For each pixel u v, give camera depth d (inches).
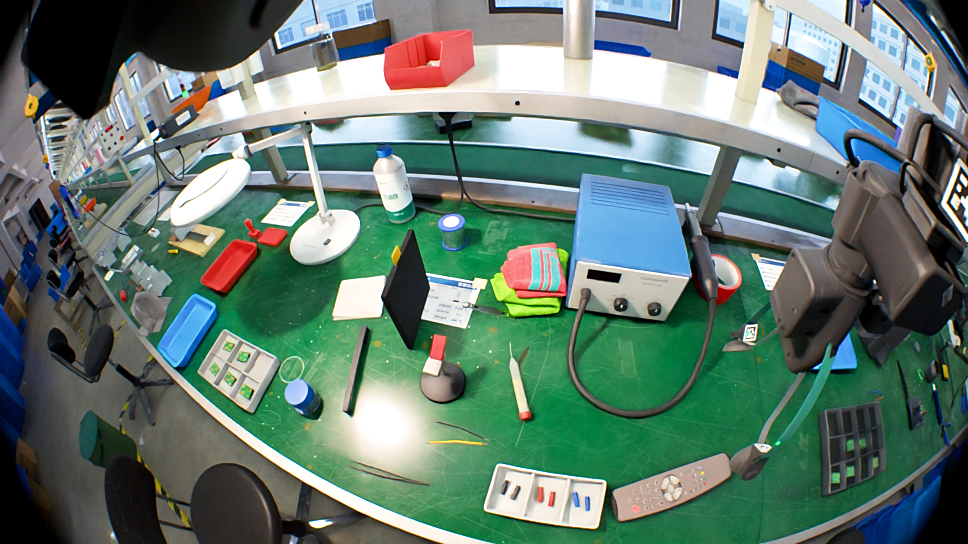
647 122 15.61
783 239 24.63
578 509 12.90
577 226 20.73
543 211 30.25
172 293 25.72
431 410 17.83
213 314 22.68
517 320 22.05
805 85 76.24
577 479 13.69
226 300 24.73
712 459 12.86
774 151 13.51
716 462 12.67
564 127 43.84
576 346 20.23
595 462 14.80
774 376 15.96
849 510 5.91
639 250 18.61
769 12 11.98
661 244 18.83
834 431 11.06
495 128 44.56
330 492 13.88
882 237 2.60
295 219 32.70
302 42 149.59
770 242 24.52
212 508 17.39
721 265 22.22
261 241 29.75
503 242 27.62
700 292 21.78
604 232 19.94
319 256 26.94
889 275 2.33
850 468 8.13
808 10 9.69
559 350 20.15
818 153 12.11
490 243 27.64
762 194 30.99
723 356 18.03
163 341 19.96
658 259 17.97
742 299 21.04
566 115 16.85
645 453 14.65
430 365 16.97
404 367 19.97
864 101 71.74
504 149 39.63
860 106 73.85
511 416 17.31
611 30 112.50
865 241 3.13
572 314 22.02
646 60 24.79
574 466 14.81
